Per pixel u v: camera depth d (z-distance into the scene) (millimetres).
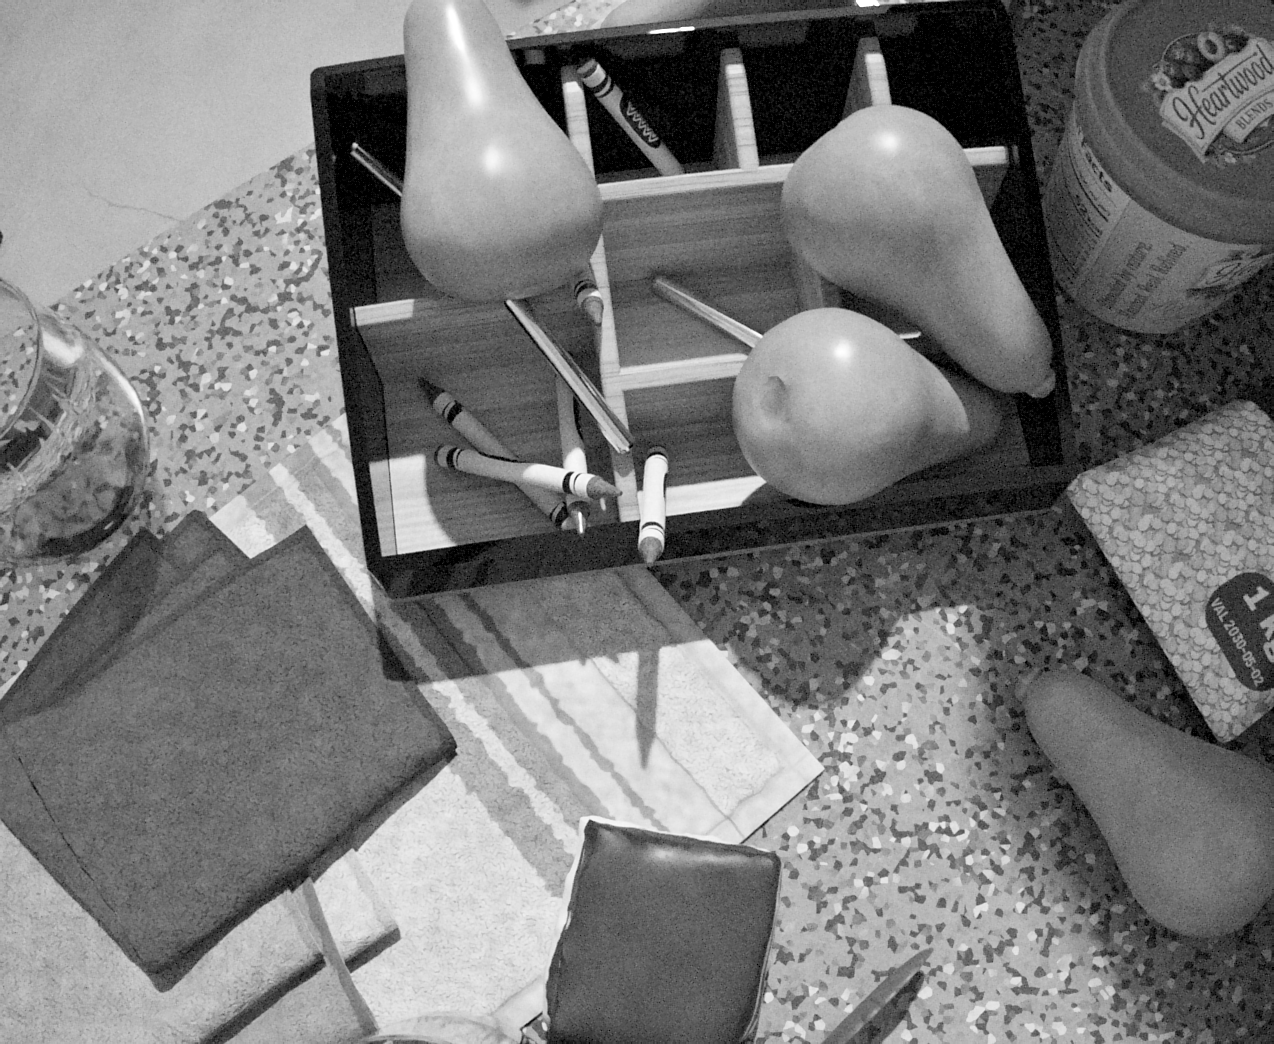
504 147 401
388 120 473
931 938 478
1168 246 467
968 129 516
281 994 443
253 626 485
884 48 479
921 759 494
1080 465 526
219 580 490
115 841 439
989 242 432
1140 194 444
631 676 496
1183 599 491
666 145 522
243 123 1551
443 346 483
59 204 1516
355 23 1593
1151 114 441
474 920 471
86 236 1505
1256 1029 473
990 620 509
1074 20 584
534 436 503
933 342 477
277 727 473
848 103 506
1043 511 509
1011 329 444
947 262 426
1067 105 571
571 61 459
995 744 497
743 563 511
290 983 444
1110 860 488
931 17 463
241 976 433
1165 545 493
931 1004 472
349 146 465
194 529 501
